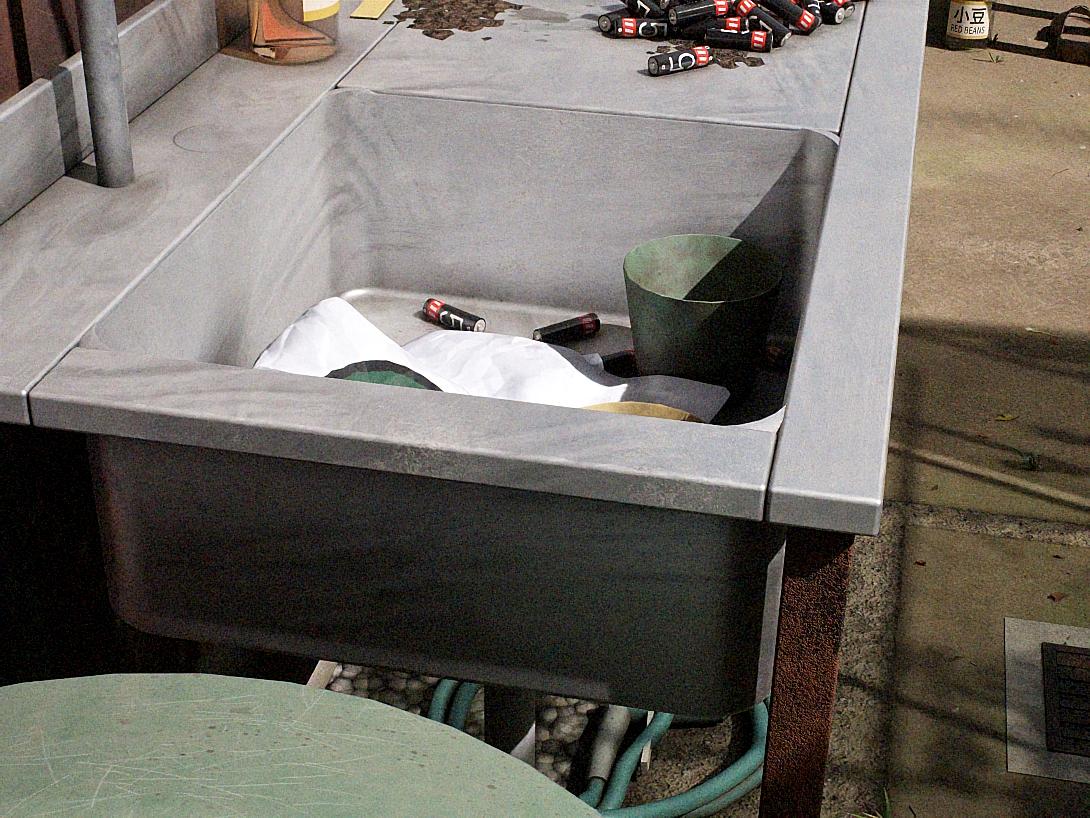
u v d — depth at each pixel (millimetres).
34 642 1134
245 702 641
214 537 867
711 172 1151
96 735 610
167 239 950
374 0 1348
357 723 633
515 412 789
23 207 986
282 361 1014
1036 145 3182
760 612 832
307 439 776
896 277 922
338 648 886
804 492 734
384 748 616
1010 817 1626
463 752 623
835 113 1145
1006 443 2233
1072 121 3297
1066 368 2417
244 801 567
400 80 1189
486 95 1165
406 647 875
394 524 838
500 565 837
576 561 826
